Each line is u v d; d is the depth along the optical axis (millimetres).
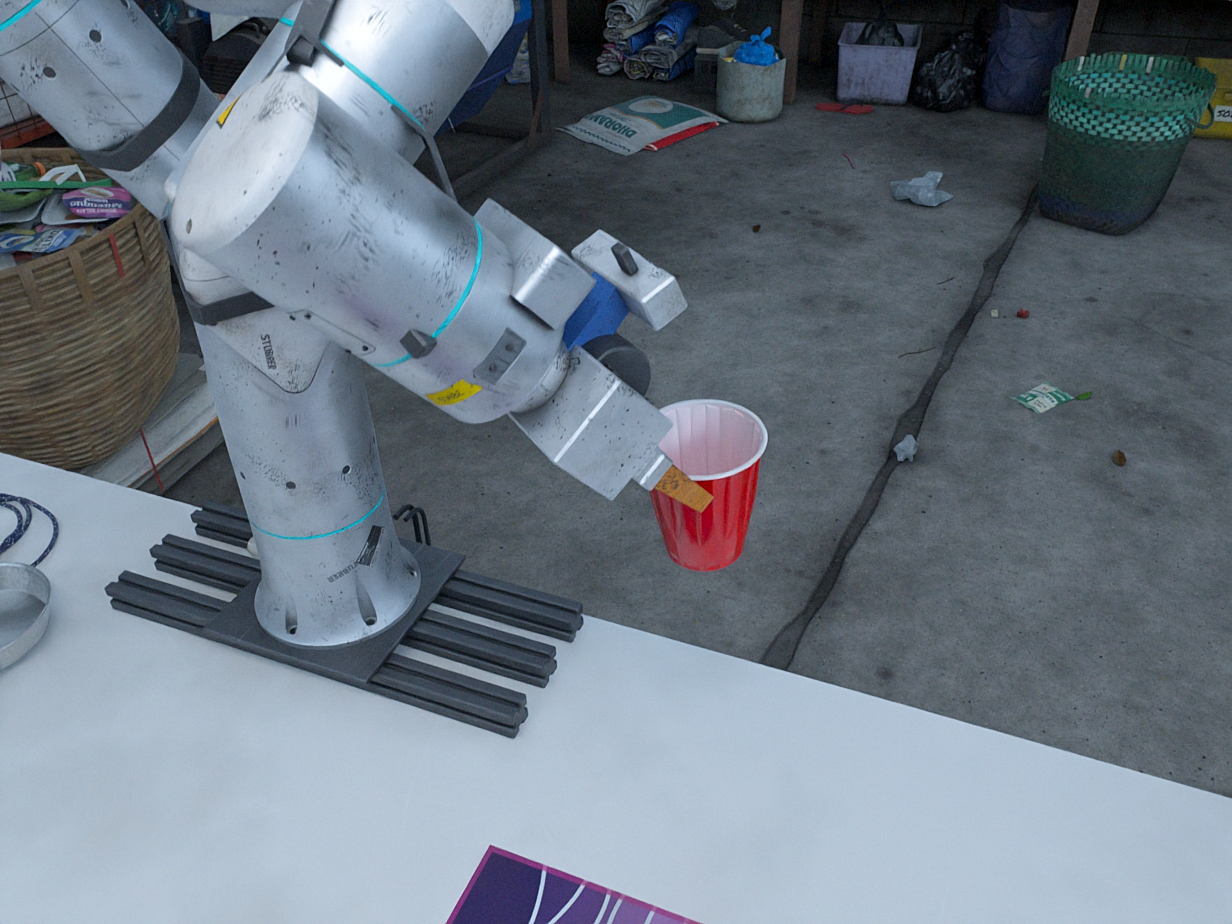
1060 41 4409
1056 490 2415
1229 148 4187
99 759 903
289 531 892
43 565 1111
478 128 4516
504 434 2647
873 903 781
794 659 2002
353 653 948
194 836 839
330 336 528
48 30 680
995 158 4165
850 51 4637
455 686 928
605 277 618
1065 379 2807
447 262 515
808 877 798
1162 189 3503
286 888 800
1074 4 4779
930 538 2285
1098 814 840
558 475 2500
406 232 496
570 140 4450
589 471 601
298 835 837
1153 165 3369
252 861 819
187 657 998
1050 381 2801
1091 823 833
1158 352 2912
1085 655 1998
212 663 991
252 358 777
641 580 2192
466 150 4372
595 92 4998
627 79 5162
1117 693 1921
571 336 620
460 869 809
